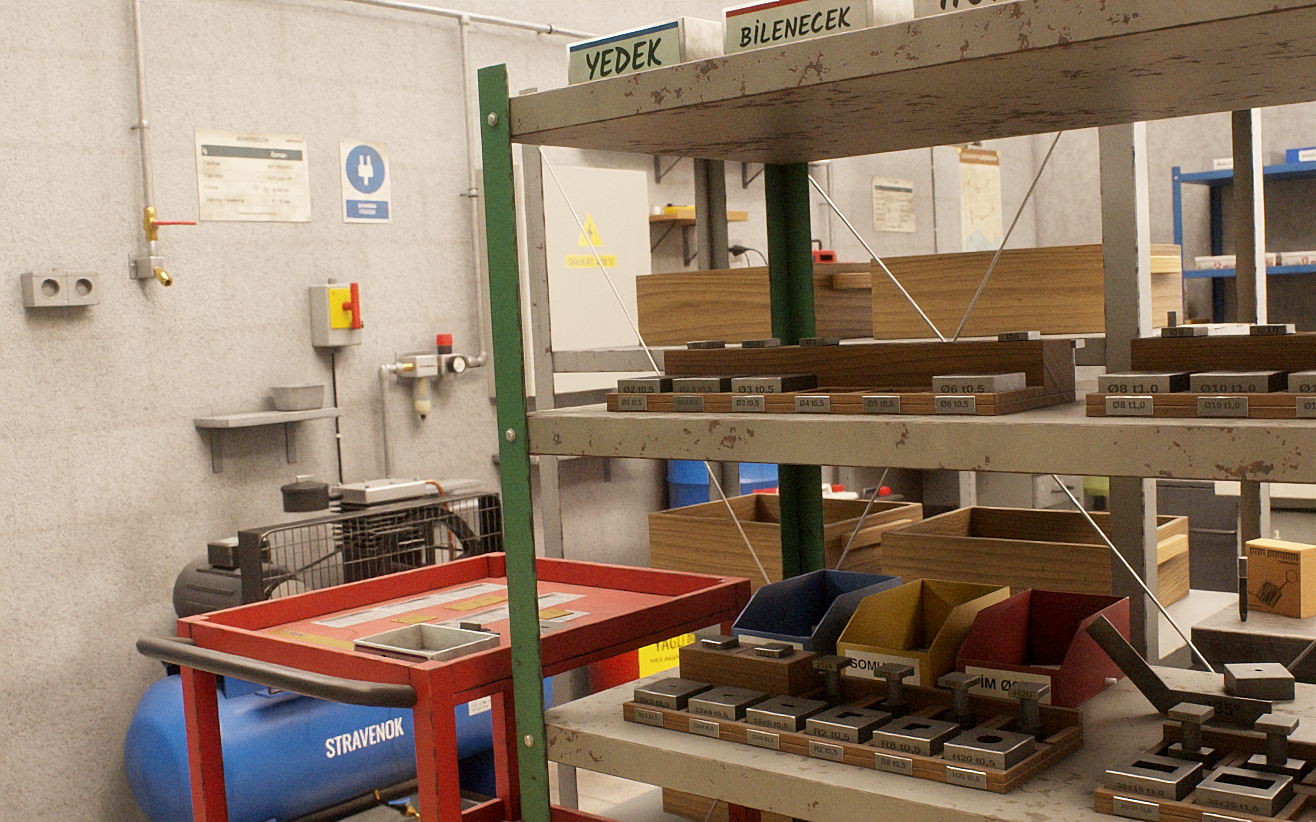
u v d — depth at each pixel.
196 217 3.152
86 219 2.954
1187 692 1.178
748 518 2.149
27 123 2.852
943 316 1.656
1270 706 1.134
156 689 2.846
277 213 3.311
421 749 1.292
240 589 2.846
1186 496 3.389
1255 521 1.716
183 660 1.402
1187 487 3.387
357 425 3.498
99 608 2.987
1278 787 0.921
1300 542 2.777
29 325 2.864
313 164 3.388
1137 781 0.961
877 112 1.172
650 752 1.180
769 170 1.558
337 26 3.434
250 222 3.258
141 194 3.049
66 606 2.931
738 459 1.092
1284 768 0.977
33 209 2.866
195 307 3.154
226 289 3.213
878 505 2.010
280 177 3.315
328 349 3.429
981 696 1.171
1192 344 0.980
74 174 2.932
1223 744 1.038
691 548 1.947
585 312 3.863
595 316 3.894
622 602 1.682
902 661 1.297
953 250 5.738
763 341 1.235
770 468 4.091
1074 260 1.554
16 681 2.850
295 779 2.857
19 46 2.835
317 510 3.078
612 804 3.388
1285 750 0.984
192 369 3.150
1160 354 0.996
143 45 2.983
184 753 2.735
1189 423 0.870
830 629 1.383
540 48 3.958
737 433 1.090
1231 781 0.953
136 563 3.052
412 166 3.618
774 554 1.847
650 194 4.320
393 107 3.569
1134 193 1.375
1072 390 1.093
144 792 2.803
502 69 1.215
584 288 3.859
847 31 1.035
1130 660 1.208
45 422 2.893
